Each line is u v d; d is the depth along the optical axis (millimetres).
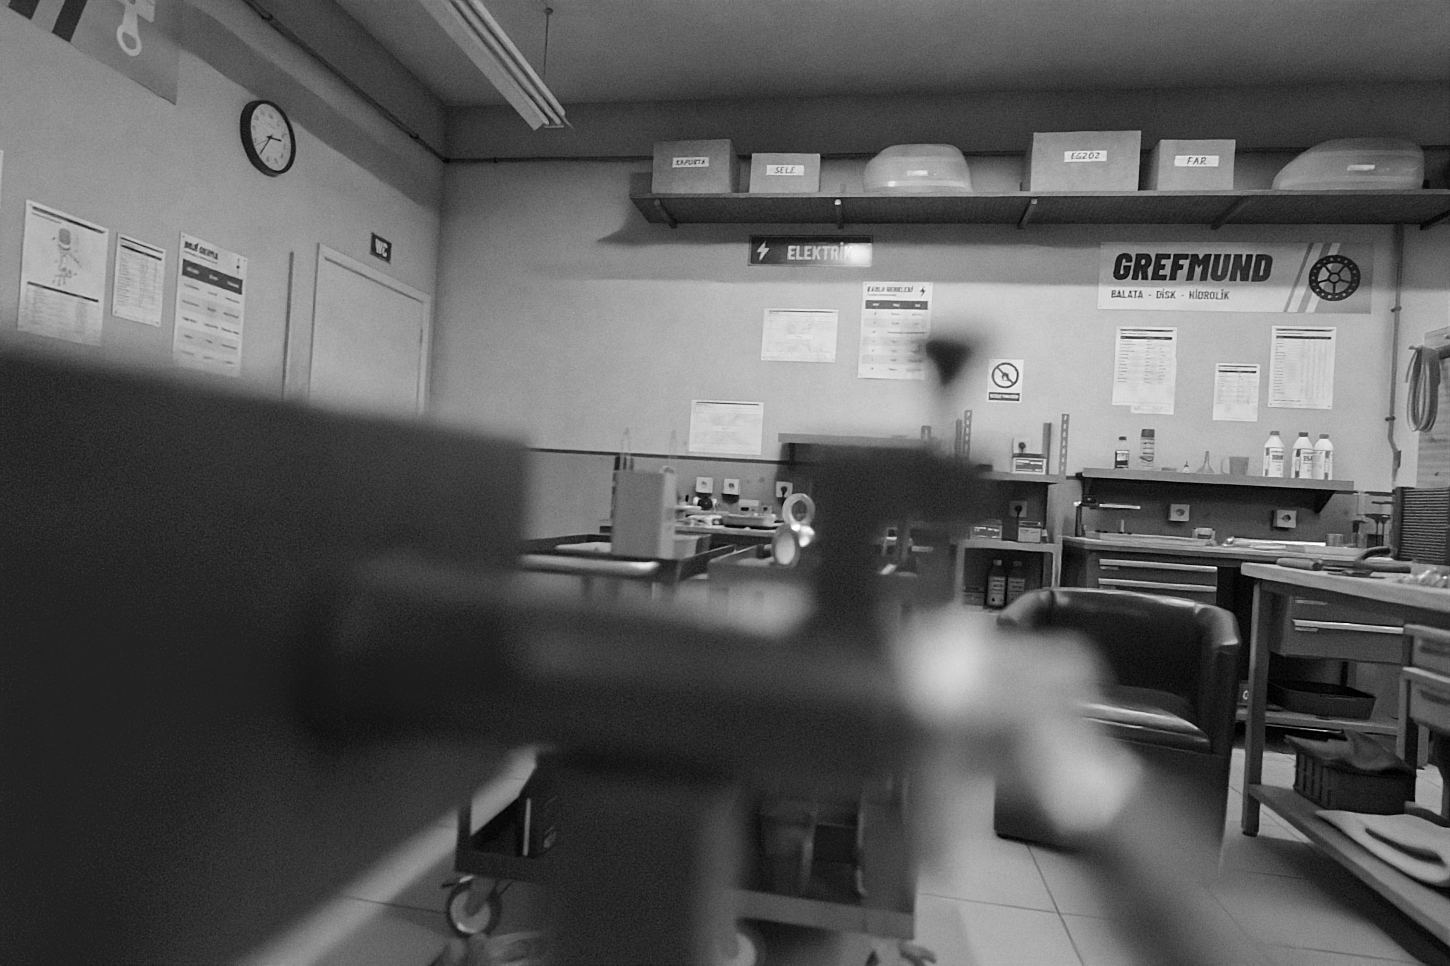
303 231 4013
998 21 3980
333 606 304
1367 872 2089
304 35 3942
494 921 1825
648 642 284
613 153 5034
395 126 4704
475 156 5193
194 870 257
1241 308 4401
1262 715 2747
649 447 4960
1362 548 3805
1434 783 3476
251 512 272
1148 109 4504
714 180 4529
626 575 1747
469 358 5175
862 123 4774
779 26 4133
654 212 4785
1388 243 4288
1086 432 4529
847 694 268
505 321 5137
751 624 286
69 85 2836
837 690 268
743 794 2373
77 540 213
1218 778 2335
